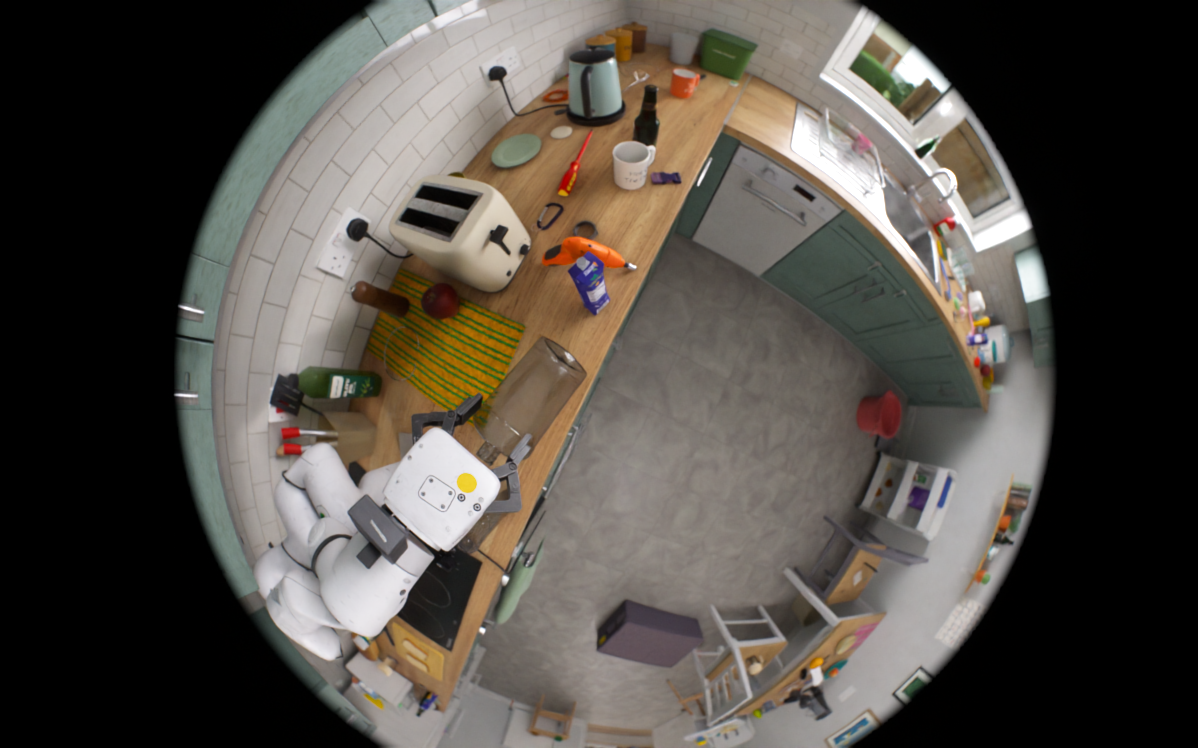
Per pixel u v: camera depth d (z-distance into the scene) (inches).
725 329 57.61
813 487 55.54
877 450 55.81
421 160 16.63
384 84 6.77
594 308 20.26
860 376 56.99
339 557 4.52
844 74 13.76
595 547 55.12
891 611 24.40
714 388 56.95
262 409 8.87
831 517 54.94
